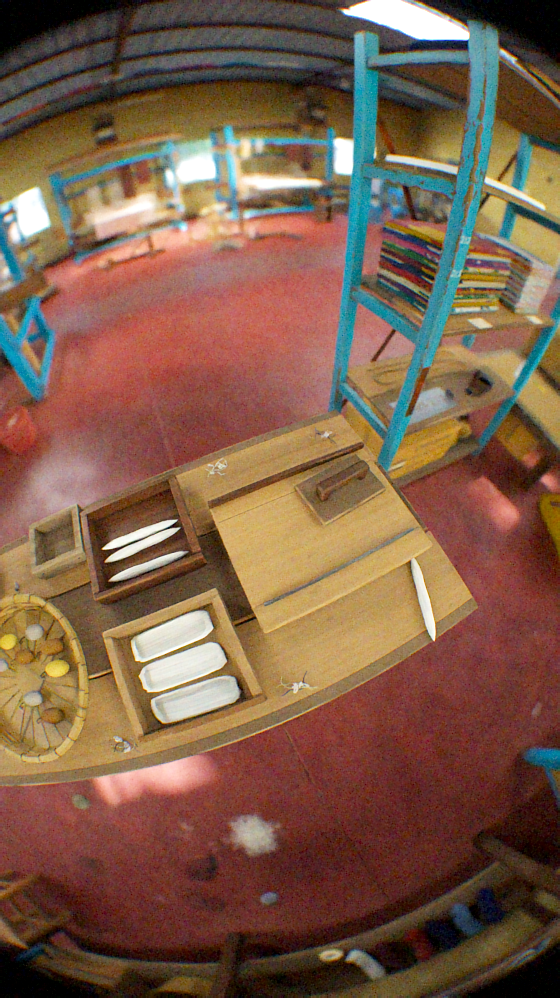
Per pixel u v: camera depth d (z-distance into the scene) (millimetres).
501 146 2698
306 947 365
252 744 945
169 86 2044
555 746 781
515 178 510
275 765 901
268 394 1810
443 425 1193
